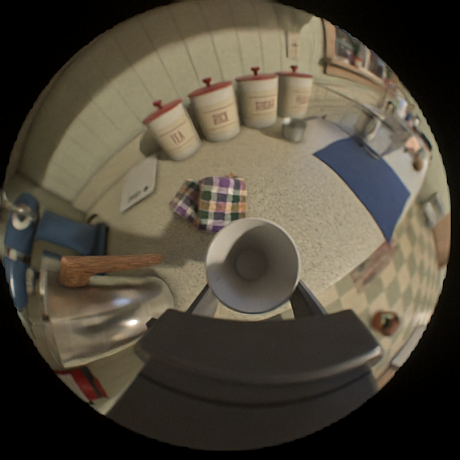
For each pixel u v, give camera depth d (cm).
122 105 20.9
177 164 32.8
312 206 19.3
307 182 21.1
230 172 25.0
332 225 17.2
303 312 5.5
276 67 22.1
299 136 23.8
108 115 20.9
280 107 28.2
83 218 42.4
